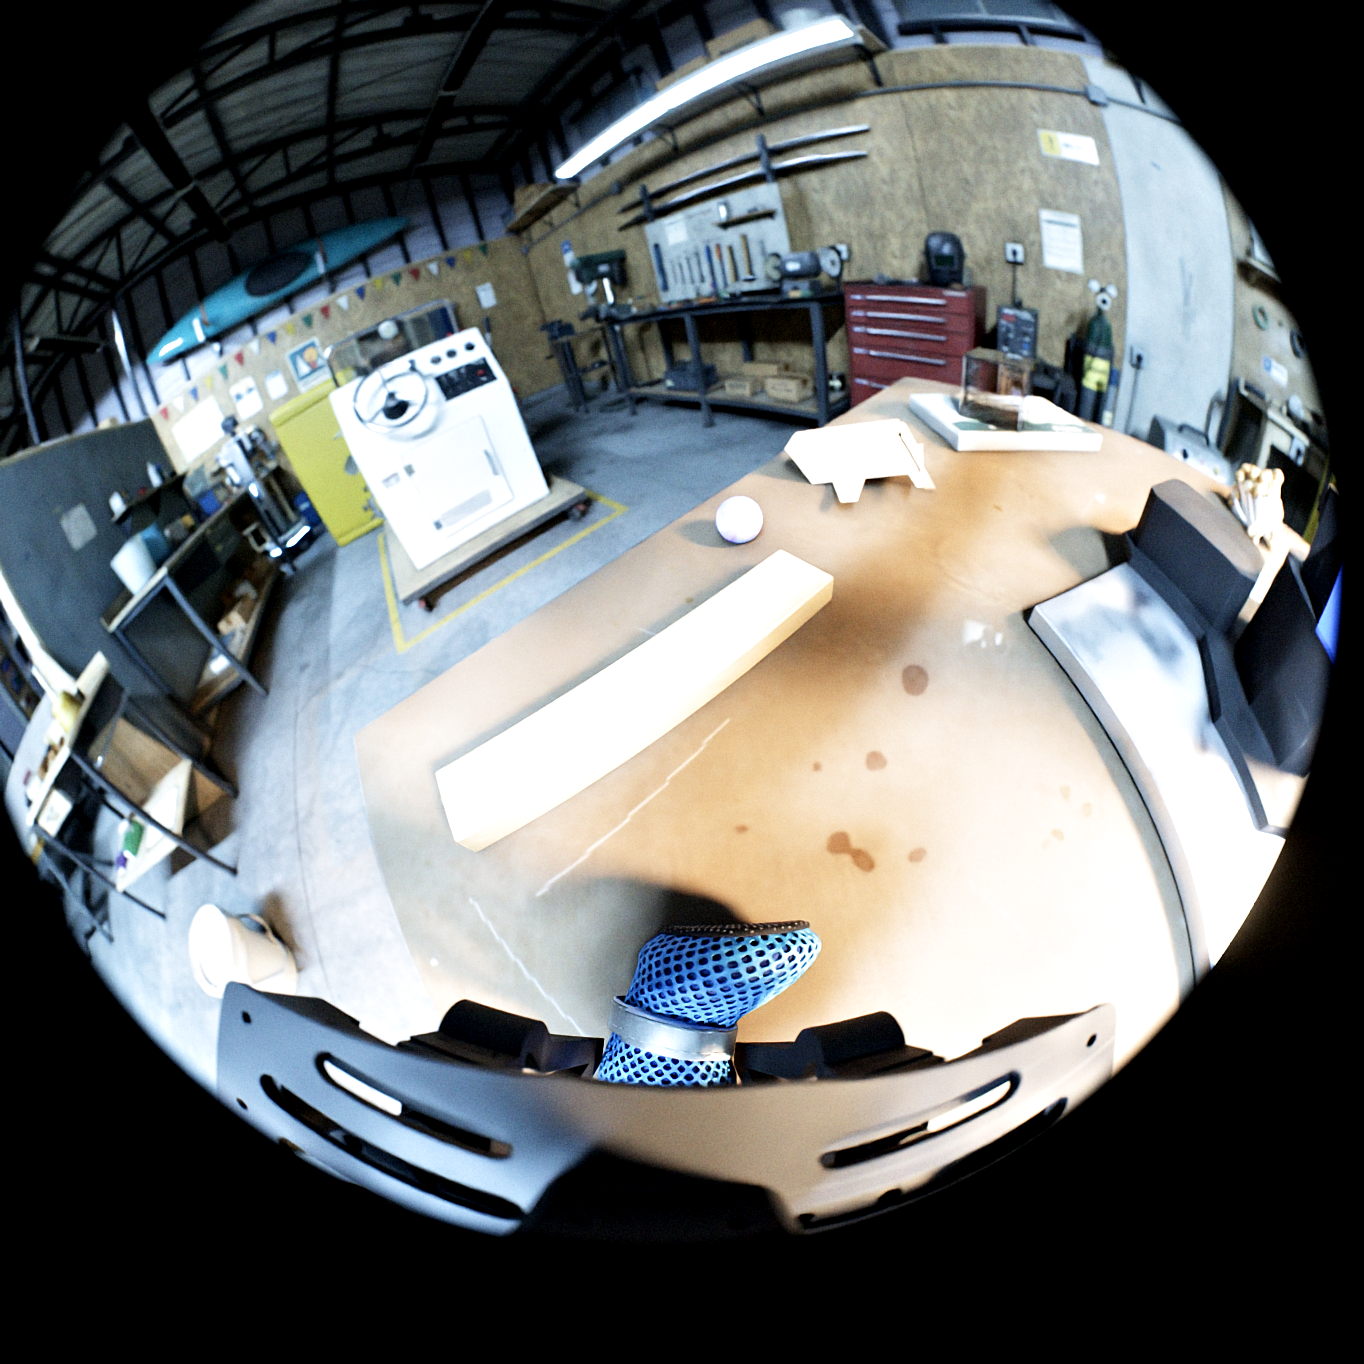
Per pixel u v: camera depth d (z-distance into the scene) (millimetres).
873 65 784
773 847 138
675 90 1182
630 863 145
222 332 2370
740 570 284
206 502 1860
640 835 155
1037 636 169
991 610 195
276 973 378
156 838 464
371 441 1420
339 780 1048
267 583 2185
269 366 2916
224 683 1300
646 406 3667
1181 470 211
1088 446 290
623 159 2382
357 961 537
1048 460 300
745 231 2020
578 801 173
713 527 334
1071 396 960
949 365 1405
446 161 2978
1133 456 263
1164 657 101
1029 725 135
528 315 4708
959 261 1168
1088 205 565
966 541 247
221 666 1397
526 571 1838
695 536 330
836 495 333
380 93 1276
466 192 3440
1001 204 945
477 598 1754
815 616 233
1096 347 845
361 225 2739
